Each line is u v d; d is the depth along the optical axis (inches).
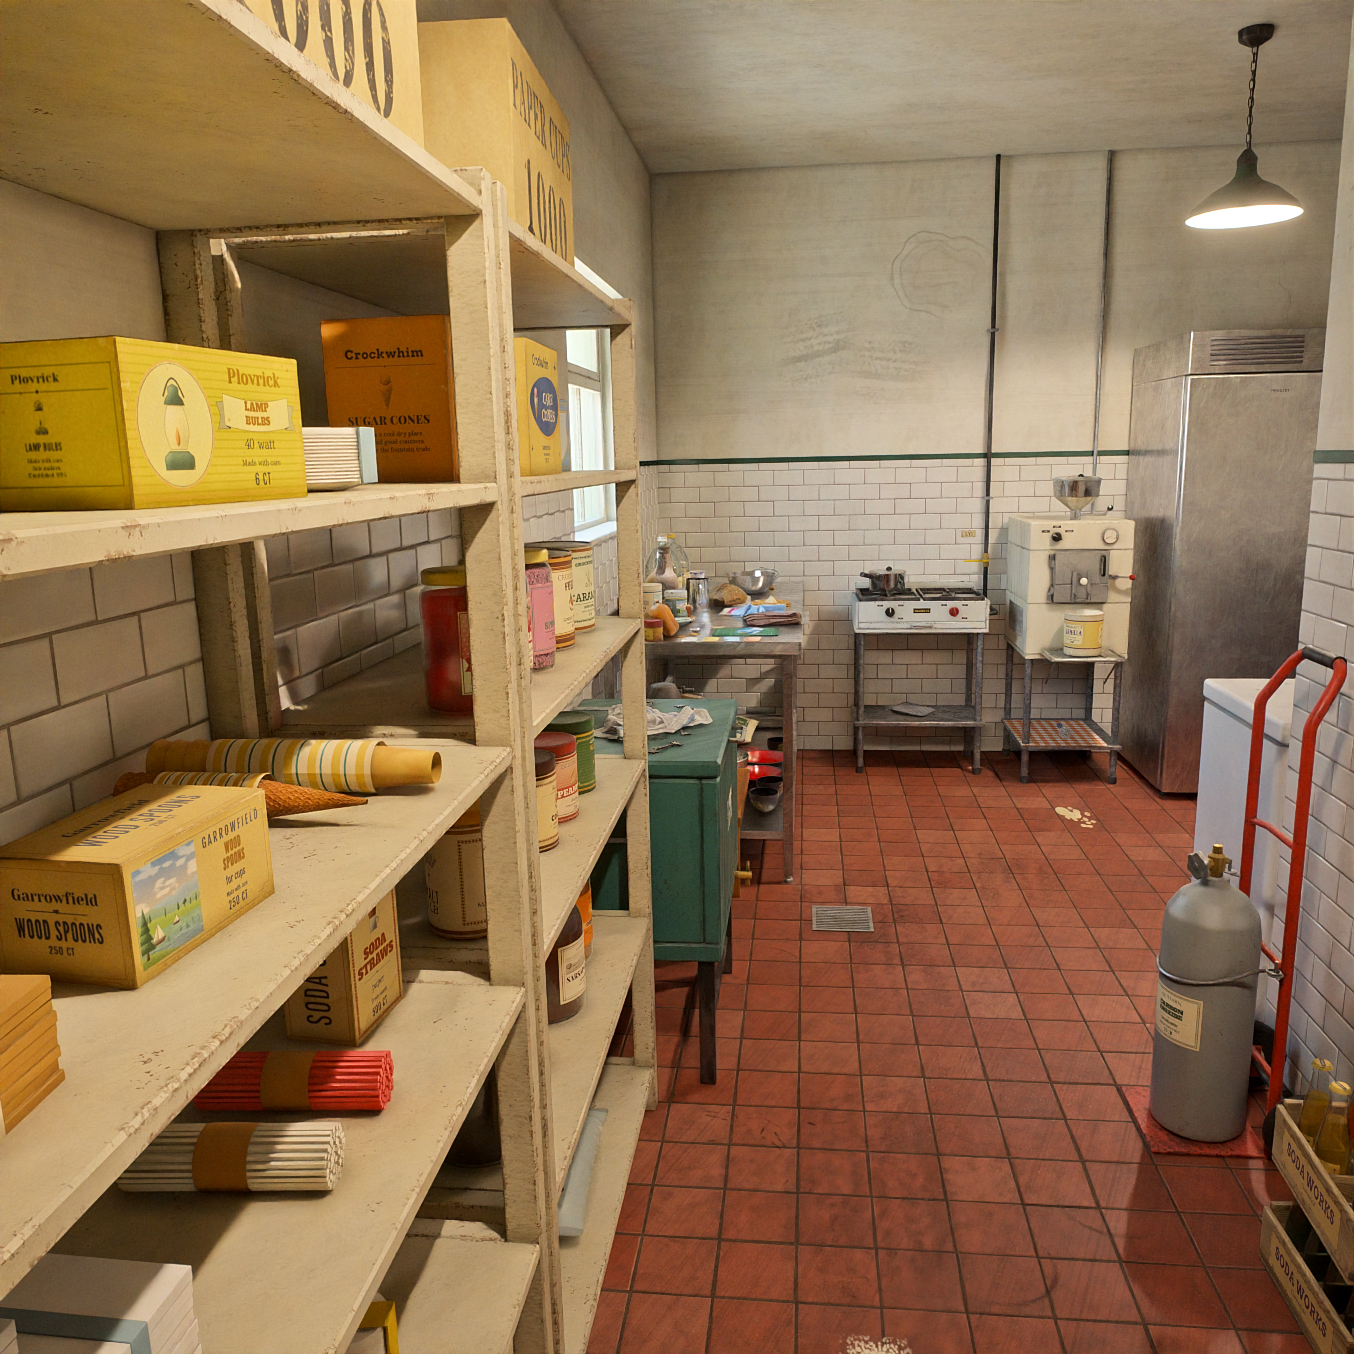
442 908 61.14
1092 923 142.72
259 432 33.15
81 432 28.17
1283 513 179.13
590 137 152.76
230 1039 27.14
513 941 55.38
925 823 182.49
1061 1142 97.86
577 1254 78.77
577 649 79.76
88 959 29.31
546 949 60.32
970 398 212.11
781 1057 112.75
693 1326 78.07
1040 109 175.39
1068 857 165.94
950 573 219.04
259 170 40.30
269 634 57.17
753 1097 105.88
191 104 32.74
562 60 135.10
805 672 226.34
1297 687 103.01
